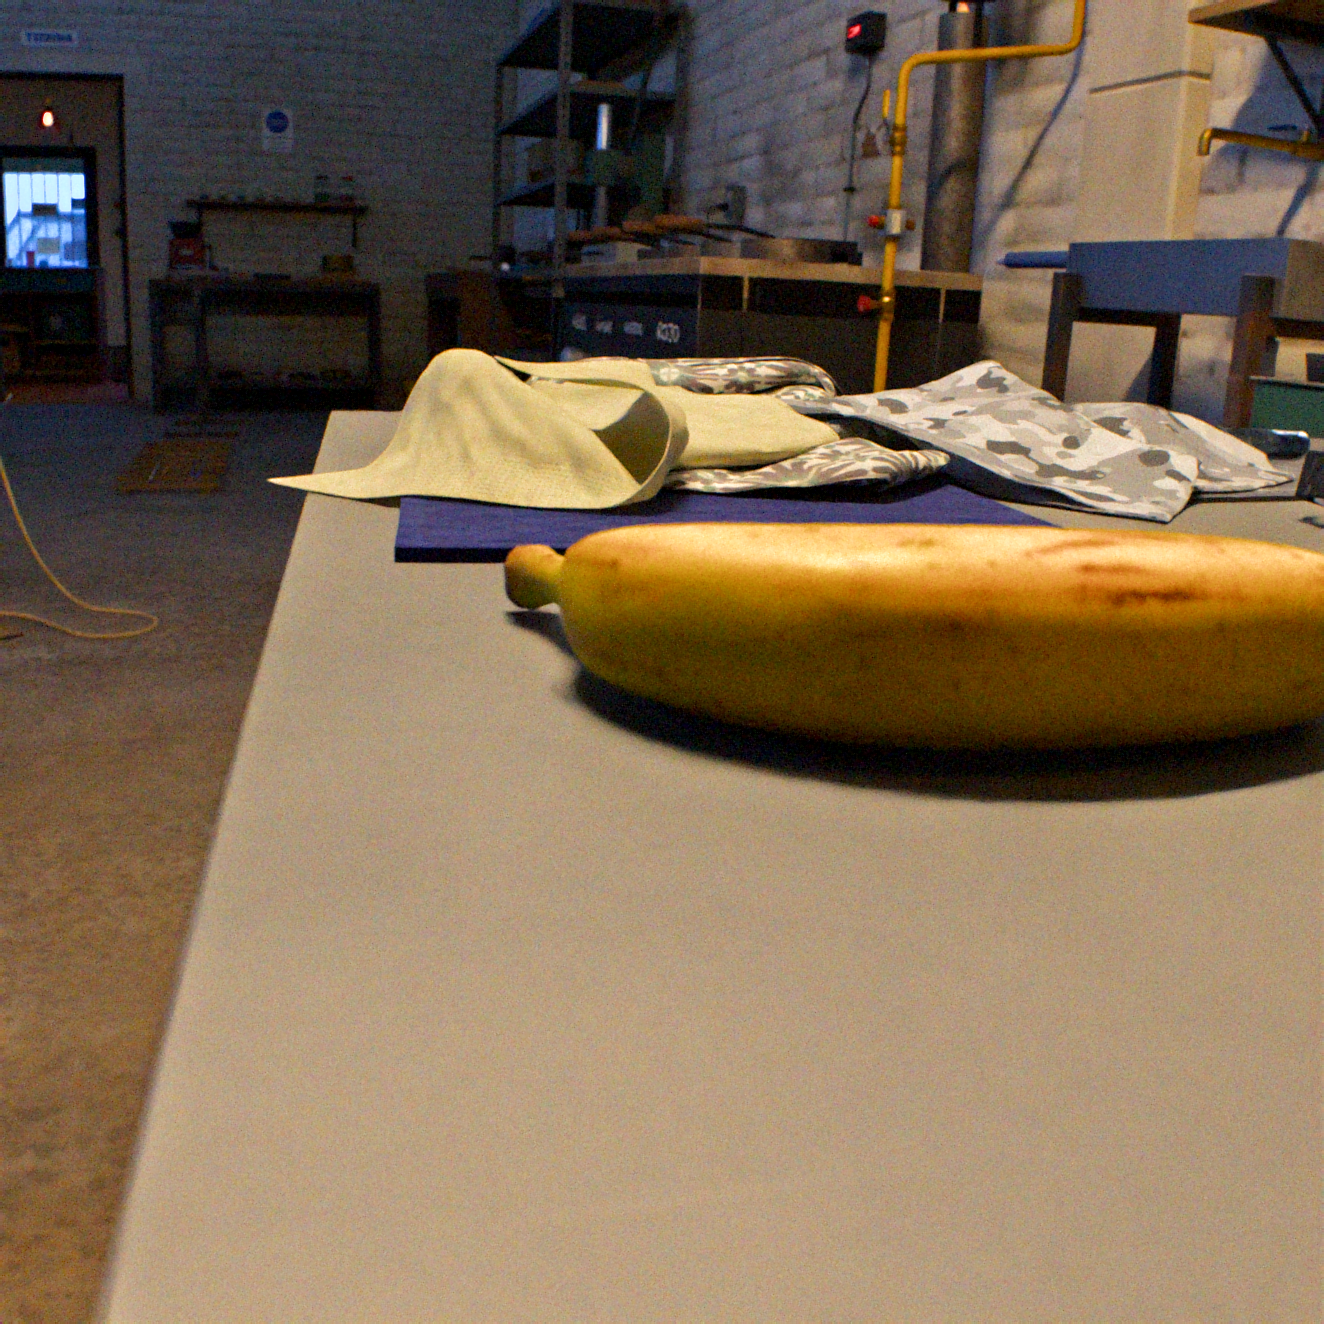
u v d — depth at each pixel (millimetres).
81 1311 901
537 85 7394
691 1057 116
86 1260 954
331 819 164
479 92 7939
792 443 471
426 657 238
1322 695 200
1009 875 156
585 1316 84
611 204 5781
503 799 173
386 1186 96
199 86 7432
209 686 2404
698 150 4673
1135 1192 98
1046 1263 90
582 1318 84
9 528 3849
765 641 184
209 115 7497
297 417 7423
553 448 395
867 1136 105
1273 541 416
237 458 5581
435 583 298
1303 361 1939
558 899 145
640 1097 109
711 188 4565
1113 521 438
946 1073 114
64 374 9553
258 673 224
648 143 4380
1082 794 184
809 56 3683
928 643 178
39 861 1639
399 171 7939
